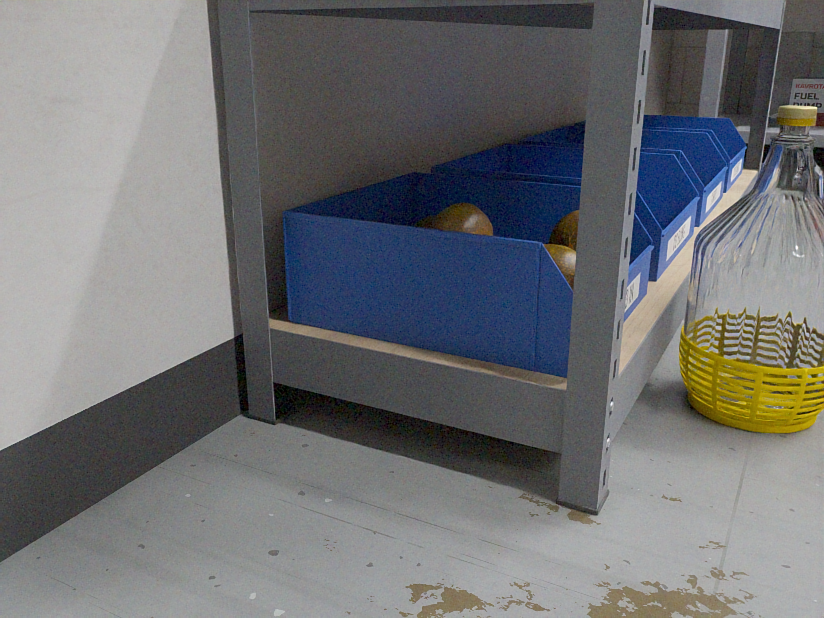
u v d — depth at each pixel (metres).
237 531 0.702
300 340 0.843
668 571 0.650
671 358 1.087
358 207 0.967
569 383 0.701
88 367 0.711
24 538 0.678
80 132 0.664
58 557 0.666
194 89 0.774
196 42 0.767
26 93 0.614
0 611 0.603
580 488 0.727
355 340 0.826
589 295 0.667
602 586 0.632
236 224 0.835
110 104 0.687
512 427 0.746
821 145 2.149
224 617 0.597
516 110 1.570
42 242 0.648
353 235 0.803
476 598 0.618
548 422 0.725
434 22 1.201
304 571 0.649
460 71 1.310
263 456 0.829
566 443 0.721
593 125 0.623
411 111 1.180
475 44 1.347
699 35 2.817
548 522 0.716
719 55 2.205
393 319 0.810
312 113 0.956
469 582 0.636
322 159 0.990
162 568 0.653
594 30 0.602
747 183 1.744
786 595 0.622
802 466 0.811
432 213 1.088
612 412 0.719
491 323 0.755
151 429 0.795
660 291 0.989
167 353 0.798
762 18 1.408
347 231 0.805
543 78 1.684
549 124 1.768
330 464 0.813
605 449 0.717
